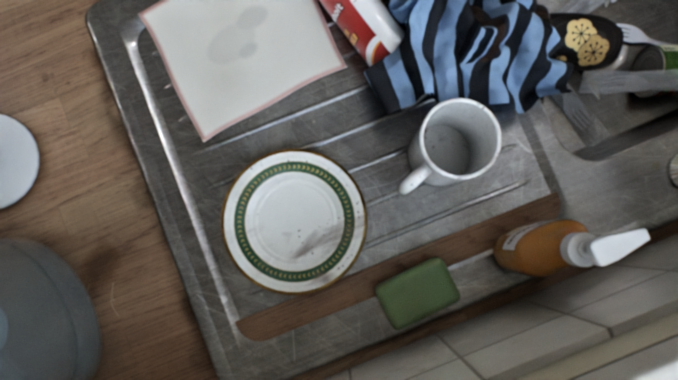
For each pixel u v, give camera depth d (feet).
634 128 2.370
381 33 1.660
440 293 1.661
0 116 1.794
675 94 2.249
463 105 1.546
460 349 1.470
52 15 1.859
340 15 1.710
